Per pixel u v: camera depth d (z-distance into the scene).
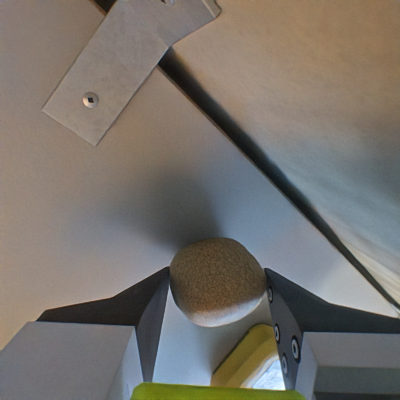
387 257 0.156
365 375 0.064
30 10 0.084
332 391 0.067
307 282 0.208
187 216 0.140
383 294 0.356
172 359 0.187
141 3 0.083
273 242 0.173
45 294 0.129
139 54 0.098
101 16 0.091
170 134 0.118
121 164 0.116
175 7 0.069
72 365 0.066
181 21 0.074
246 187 0.146
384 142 0.061
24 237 0.114
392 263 0.160
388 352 0.066
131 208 0.127
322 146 0.087
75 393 0.059
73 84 0.095
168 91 0.110
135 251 0.138
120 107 0.104
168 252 0.146
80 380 0.062
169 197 0.131
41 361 0.068
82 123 0.101
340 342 0.070
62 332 0.077
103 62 0.095
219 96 0.120
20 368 0.066
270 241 0.172
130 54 0.097
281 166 0.151
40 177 0.106
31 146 0.100
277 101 0.082
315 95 0.064
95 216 0.122
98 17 0.091
